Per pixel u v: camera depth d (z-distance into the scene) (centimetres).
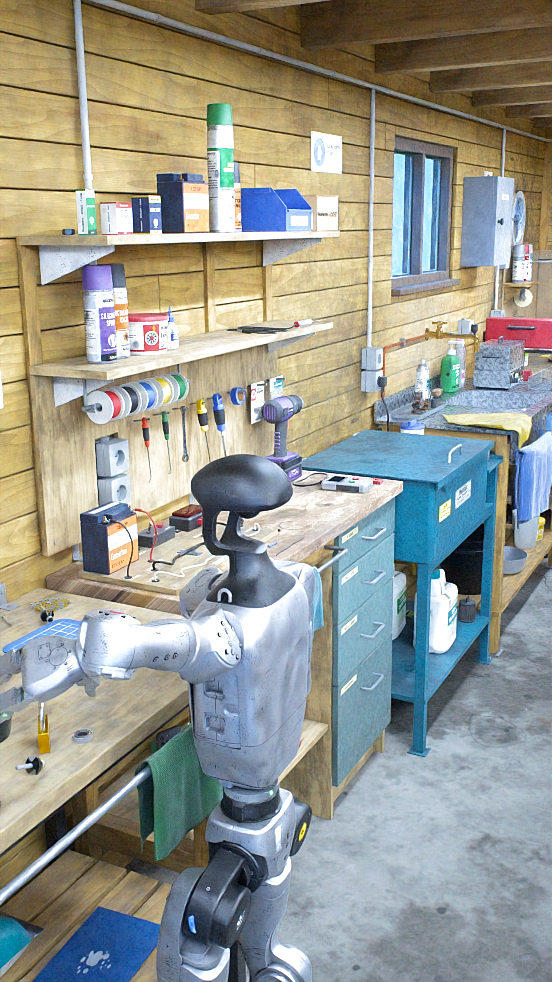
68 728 152.4
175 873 255.7
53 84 201.0
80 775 140.8
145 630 114.9
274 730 140.8
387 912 240.4
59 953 191.7
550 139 578.2
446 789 292.0
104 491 225.2
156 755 151.2
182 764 156.5
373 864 258.3
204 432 264.7
